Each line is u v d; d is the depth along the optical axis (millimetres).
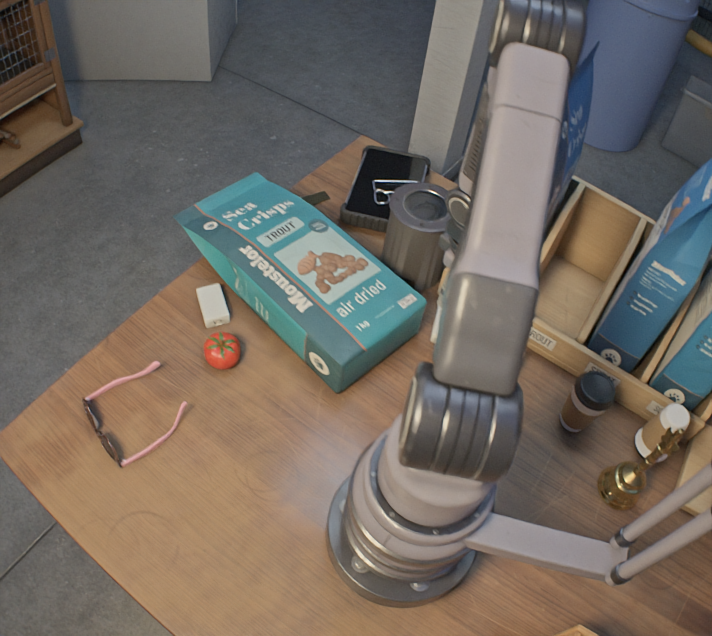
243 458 854
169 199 2155
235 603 728
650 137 2782
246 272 947
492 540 619
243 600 732
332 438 888
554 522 837
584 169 2528
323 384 942
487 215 487
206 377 927
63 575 1335
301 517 811
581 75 798
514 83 482
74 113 2441
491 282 481
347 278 952
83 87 2570
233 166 2293
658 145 2748
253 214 1037
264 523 800
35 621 1250
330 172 1241
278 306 917
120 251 1984
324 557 780
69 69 2550
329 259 973
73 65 2534
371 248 1123
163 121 2438
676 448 731
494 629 737
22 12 1891
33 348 1719
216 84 2637
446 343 493
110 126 2396
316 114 2549
